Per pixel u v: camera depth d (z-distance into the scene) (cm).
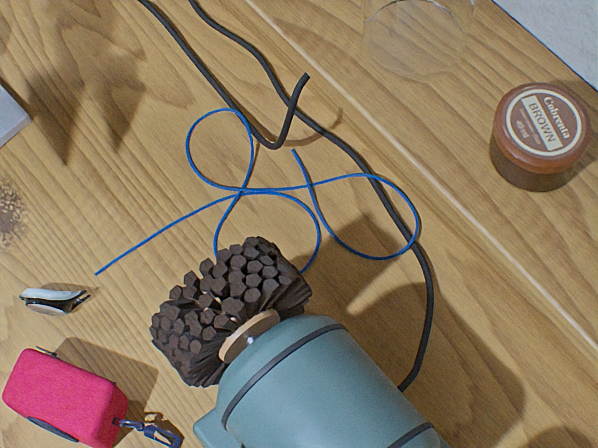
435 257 87.9
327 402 63.2
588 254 50.8
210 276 67.7
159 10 103.8
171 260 89.6
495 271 85.2
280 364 64.6
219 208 91.8
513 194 52.8
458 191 53.1
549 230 51.6
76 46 102.3
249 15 61.9
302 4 60.0
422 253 87.5
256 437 64.8
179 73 99.5
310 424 62.7
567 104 51.1
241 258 68.7
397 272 87.5
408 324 85.1
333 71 57.4
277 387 64.1
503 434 79.8
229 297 67.0
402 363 83.5
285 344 65.4
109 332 86.6
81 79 100.1
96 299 88.2
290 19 59.5
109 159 95.2
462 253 87.9
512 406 80.9
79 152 95.8
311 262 88.3
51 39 103.1
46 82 100.3
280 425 63.5
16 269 90.2
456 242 88.5
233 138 95.3
